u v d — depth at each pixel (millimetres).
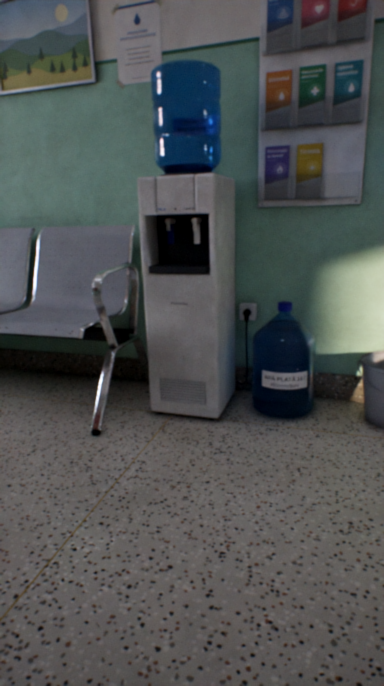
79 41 1967
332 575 1052
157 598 1003
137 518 1272
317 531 1199
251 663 852
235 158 1902
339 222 1843
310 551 1129
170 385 1867
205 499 1348
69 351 2445
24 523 1266
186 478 1459
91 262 2099
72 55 1993
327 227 1863
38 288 2181
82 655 877
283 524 1230
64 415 1957
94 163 2105
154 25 1858
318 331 1992
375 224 1804
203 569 1082
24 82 2098
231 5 1751
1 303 2212
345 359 1989
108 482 1450
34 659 872
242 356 2137
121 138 2032
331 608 965
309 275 1938
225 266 1801
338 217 1839
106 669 849
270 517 1260
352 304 1916
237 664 851
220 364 1817
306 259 1924
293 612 958
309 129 1775
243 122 1854
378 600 981
